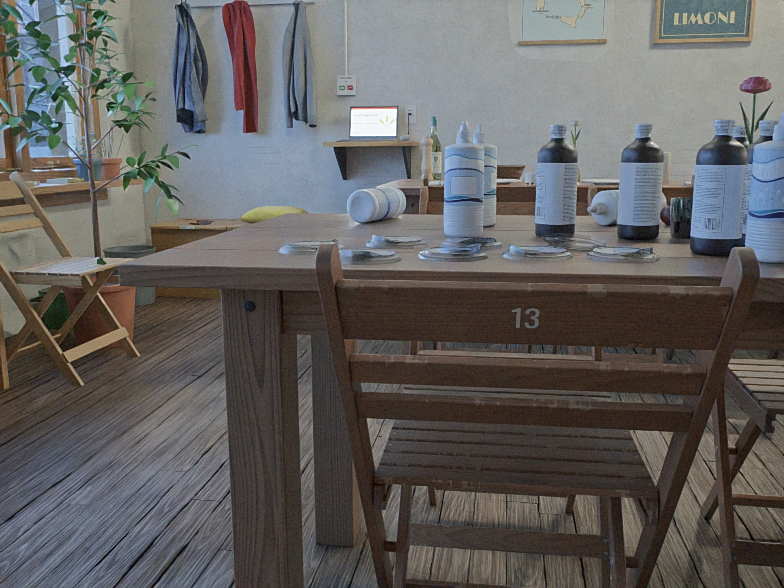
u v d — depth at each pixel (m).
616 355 2.969
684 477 0.959
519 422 0.921
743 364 1.637
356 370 0.885
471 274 0.951
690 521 1.846
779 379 1.524
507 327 0.805
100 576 1.619
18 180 3.284
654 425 0.895
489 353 1.725
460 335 0.822
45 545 1.747
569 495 1.801
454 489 1.871
